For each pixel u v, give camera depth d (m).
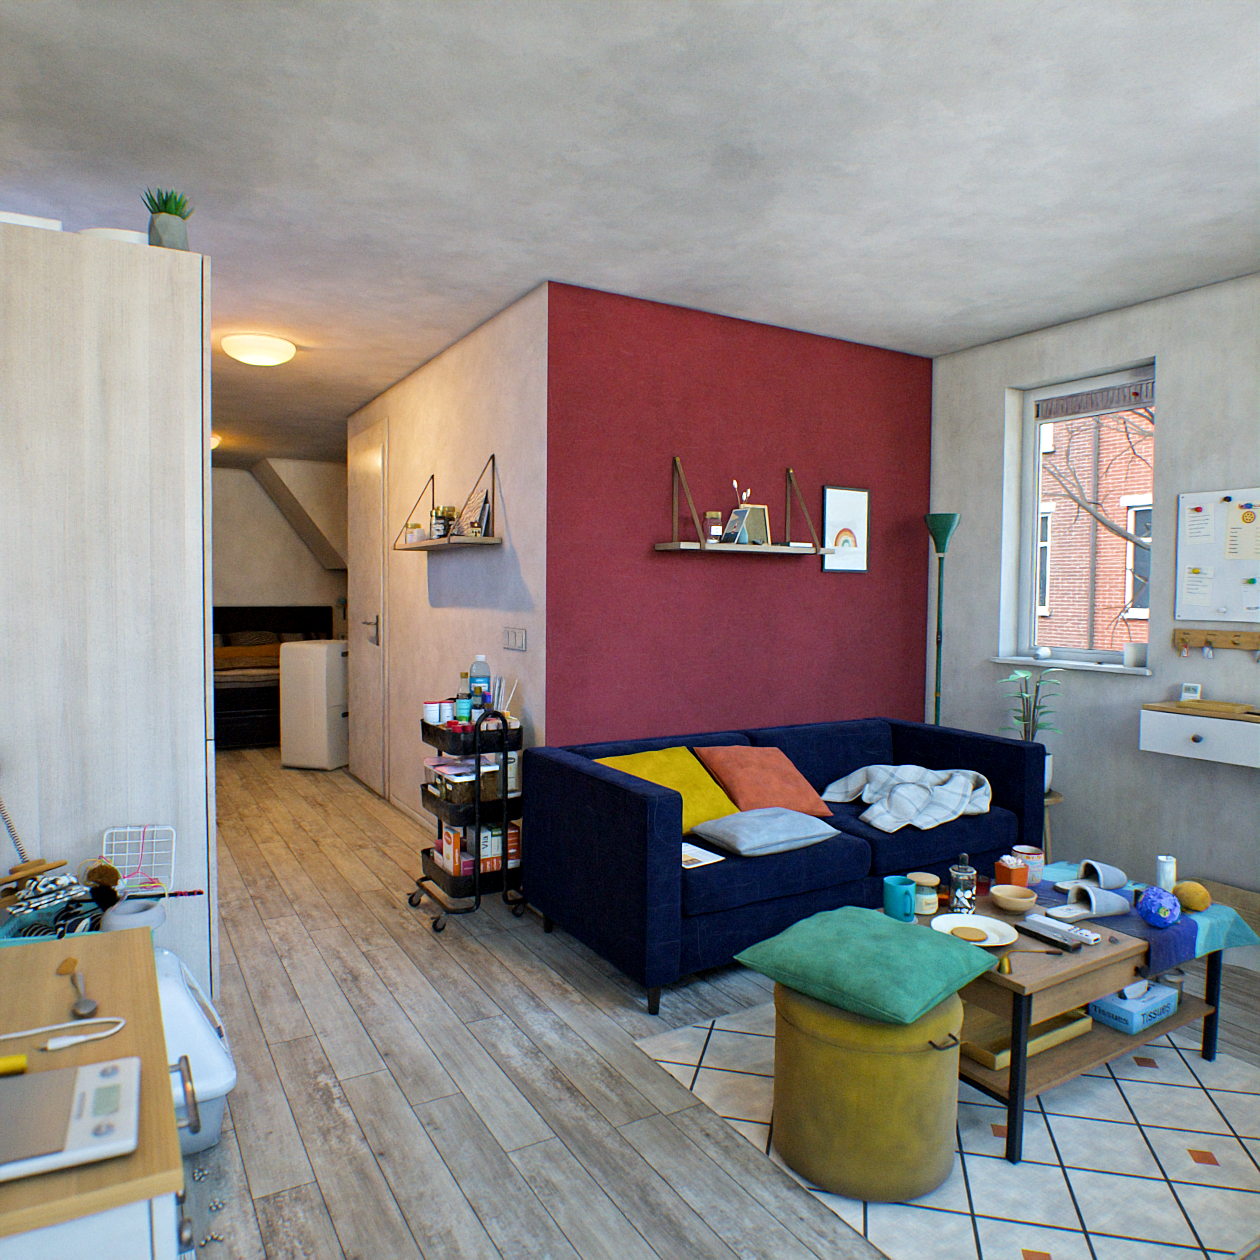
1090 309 3.559
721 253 3.033
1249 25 1.735
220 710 6.771
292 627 8.911
